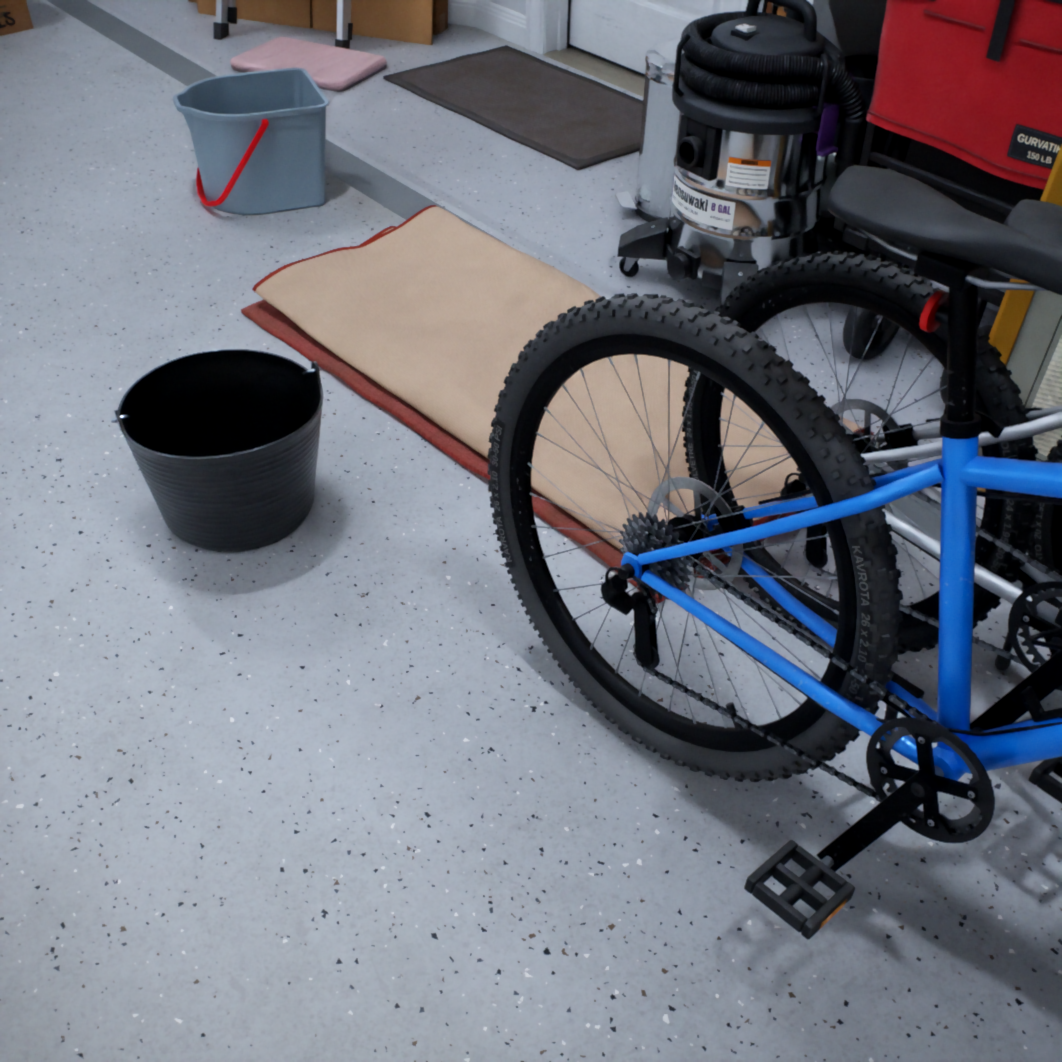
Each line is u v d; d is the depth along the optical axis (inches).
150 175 127.25
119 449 88.93
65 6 172.16
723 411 88.95
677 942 58.25
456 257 106.88
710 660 73.09
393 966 57.01
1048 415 59.97
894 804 52.04
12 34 162.38
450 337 97.36
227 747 67.17
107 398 94.17
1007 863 62.10
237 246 114.82
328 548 80.60
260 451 74.10
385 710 69.50
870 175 44.89
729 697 70.76
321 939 58.04
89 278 109.35
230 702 69.77
